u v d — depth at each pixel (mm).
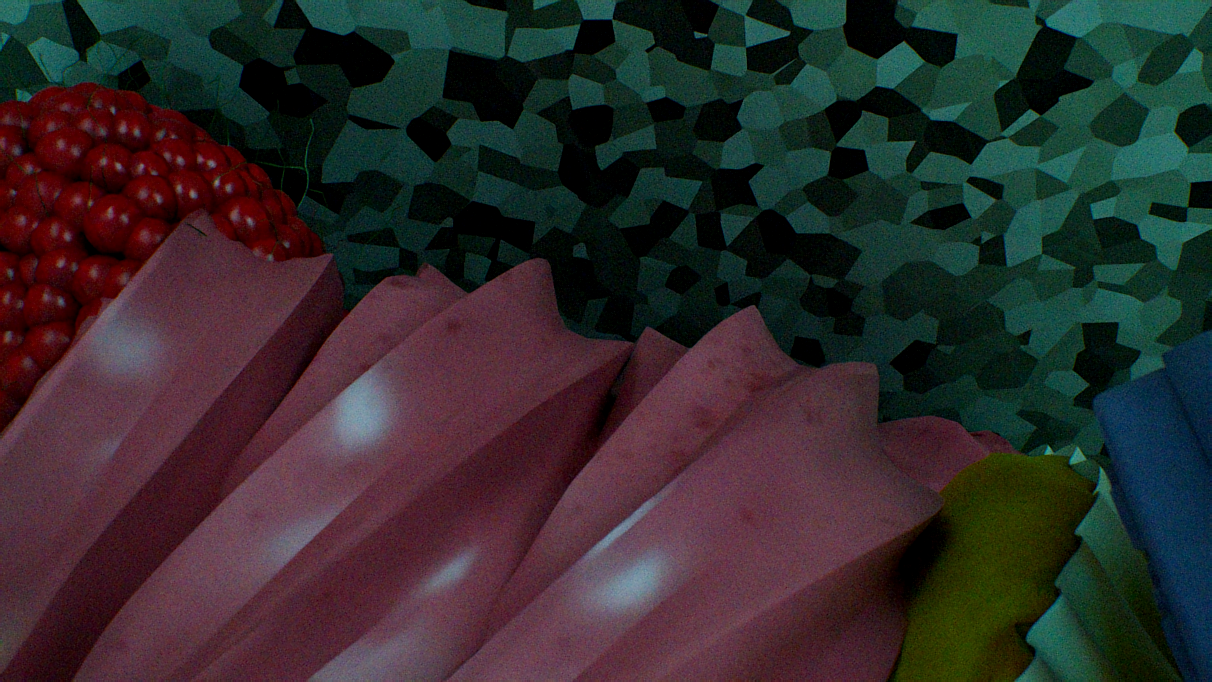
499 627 84
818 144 112
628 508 86
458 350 91
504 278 96
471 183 116
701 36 109
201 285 96
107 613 91
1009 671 84
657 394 91
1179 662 74
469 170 116
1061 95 109
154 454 90
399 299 98
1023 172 112
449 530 86
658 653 79
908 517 90
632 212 116
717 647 79
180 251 96
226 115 115
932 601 90
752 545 84
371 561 84
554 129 113
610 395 110
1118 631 92
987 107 110
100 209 98
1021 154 111
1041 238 115
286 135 116
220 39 112
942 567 92
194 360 93
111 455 91
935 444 111
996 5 106
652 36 109
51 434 91
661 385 91
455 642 84
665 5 108
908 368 122
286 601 82
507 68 111
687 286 119
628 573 82
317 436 87
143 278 94
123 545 90
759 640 80
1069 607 88
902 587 93
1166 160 111
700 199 115
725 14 108
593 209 117
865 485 92
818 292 119
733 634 79
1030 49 107
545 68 111
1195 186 112
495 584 86
